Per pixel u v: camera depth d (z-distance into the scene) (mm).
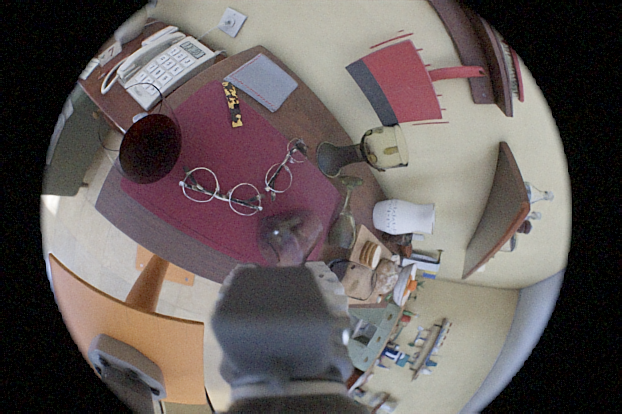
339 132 384
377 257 436
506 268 404
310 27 152
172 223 163
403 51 109
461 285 1186
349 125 392
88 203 253
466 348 600
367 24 110
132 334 69
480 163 223
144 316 96
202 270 194
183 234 176
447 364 645
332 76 266
